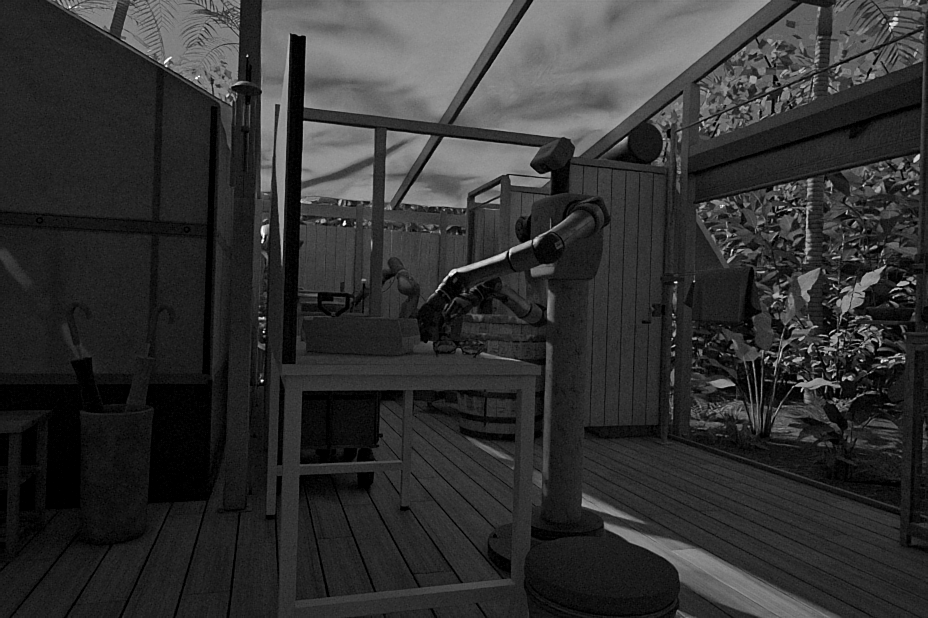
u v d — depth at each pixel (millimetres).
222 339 3773
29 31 2742
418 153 6307
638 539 2619
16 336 2744
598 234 2303
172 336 2921
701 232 6347
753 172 4135
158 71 2886
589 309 4623
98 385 2836
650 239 4764
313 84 4860
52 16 2766
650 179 4760
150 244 2892
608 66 4671
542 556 1427
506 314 5650
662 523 2831
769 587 2191
